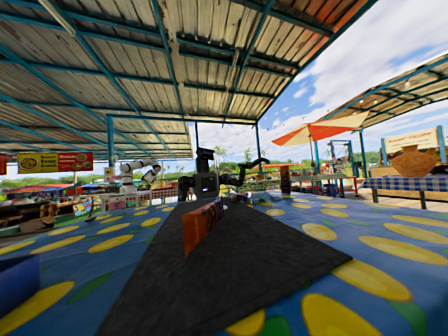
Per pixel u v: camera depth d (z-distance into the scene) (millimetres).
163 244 229
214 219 279
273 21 1356
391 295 112
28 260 136
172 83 2045
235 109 2970
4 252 253
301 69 1940
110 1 1127
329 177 2712
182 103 2575
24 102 2142
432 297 109
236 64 1837
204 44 1562
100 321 109
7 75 1694
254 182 2165
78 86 1960
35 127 2806
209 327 96
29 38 1366
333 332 90
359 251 174
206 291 127
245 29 1423
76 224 412
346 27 1350
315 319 98
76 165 3905
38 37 1350
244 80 2186
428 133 2173
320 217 309
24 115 2443
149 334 95
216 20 1321
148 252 207
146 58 1667
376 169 2814
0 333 106
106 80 1912
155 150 4952
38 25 1236
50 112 2436
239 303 113
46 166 3706
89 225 390
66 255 222
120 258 201
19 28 1268
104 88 2045
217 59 1773
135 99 2339
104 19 1255
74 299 133
